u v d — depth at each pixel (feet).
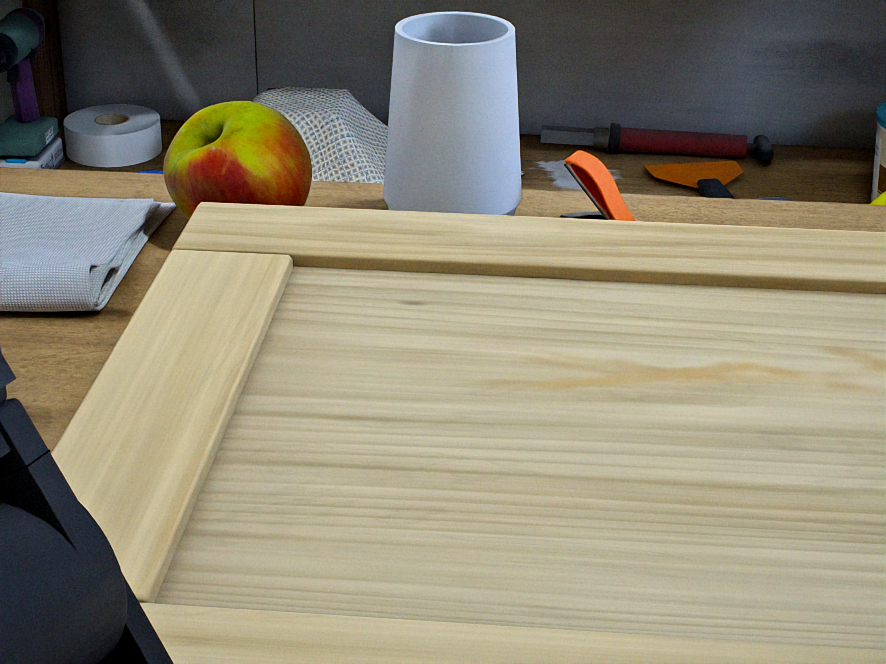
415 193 2.679
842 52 8.430
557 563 1.745
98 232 2.728
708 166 8.226
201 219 2.529
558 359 2.169
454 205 2.668
